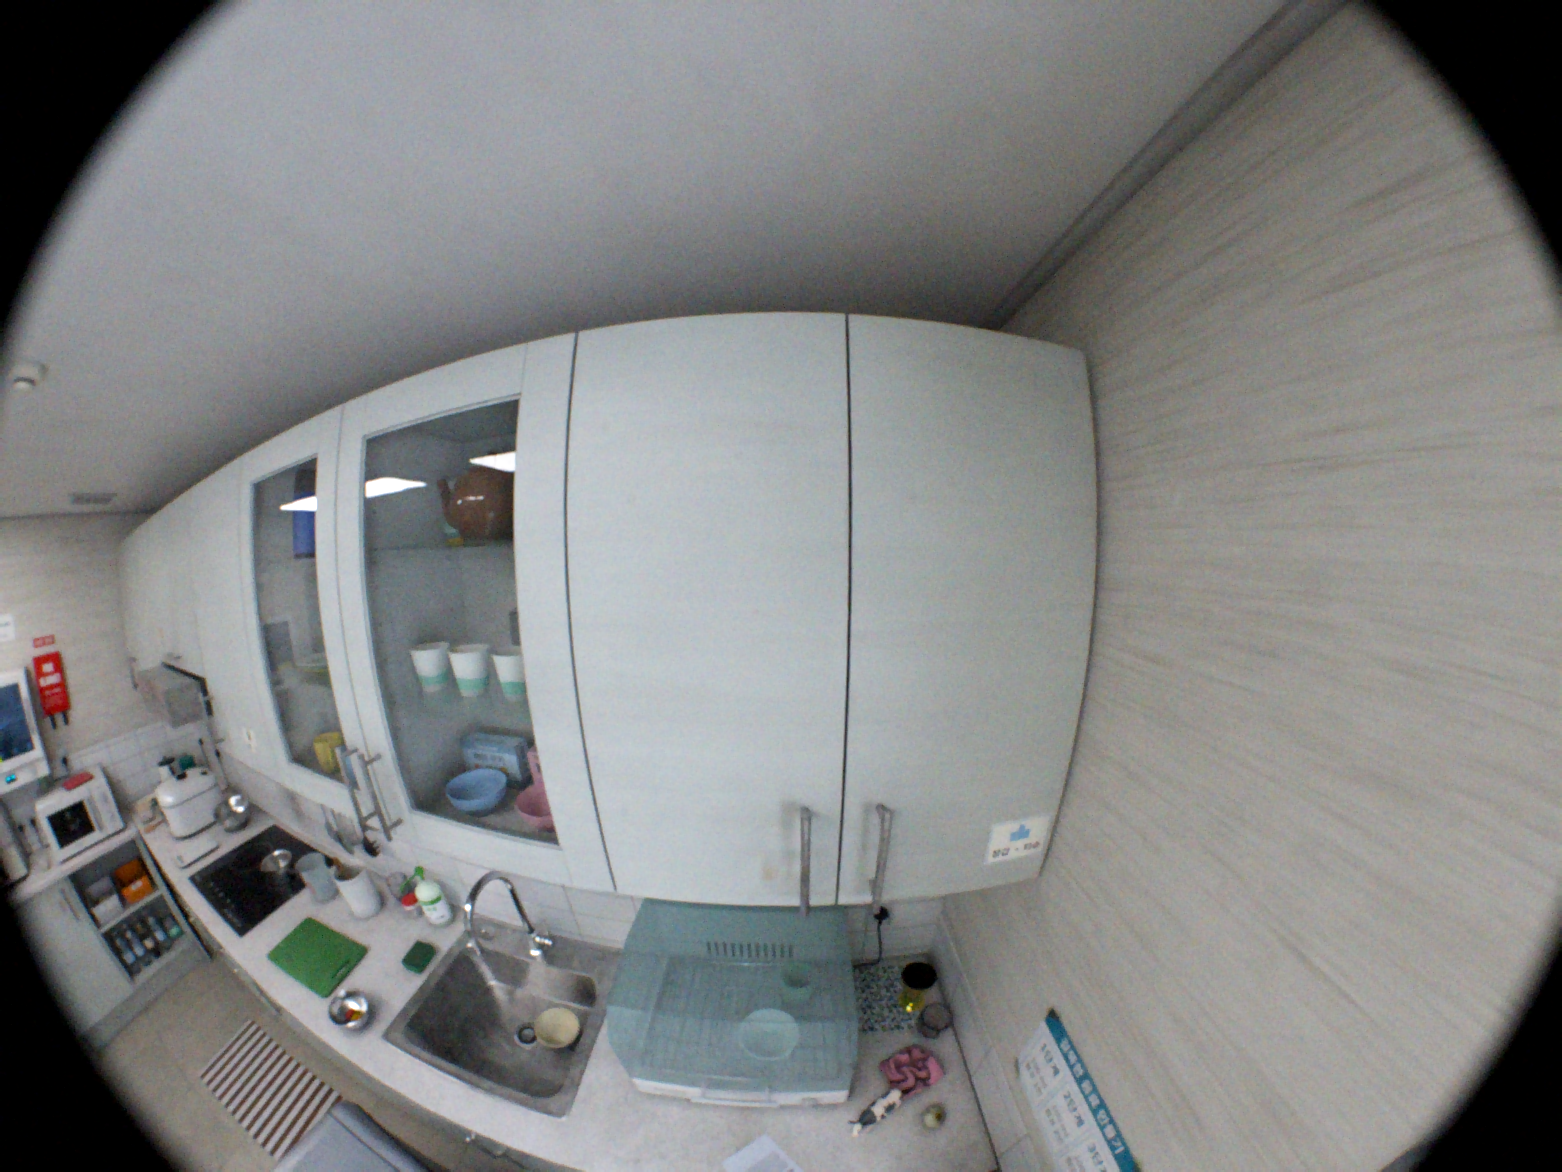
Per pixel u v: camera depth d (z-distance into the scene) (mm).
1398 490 89
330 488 408
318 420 391
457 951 720
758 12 123
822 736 459
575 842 480
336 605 432
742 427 415
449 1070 385
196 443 413
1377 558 111
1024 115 198
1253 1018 116
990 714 459
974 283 512
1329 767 139
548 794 469
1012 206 332
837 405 413
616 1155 330
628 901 862
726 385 409
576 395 406
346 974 475
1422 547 76
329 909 641
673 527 428
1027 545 434
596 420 411
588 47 131
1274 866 163
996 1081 426
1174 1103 130
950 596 440
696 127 248
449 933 771
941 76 176
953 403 413
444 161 197
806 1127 436
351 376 539
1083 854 422
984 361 405
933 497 426
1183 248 215
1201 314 226
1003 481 424
